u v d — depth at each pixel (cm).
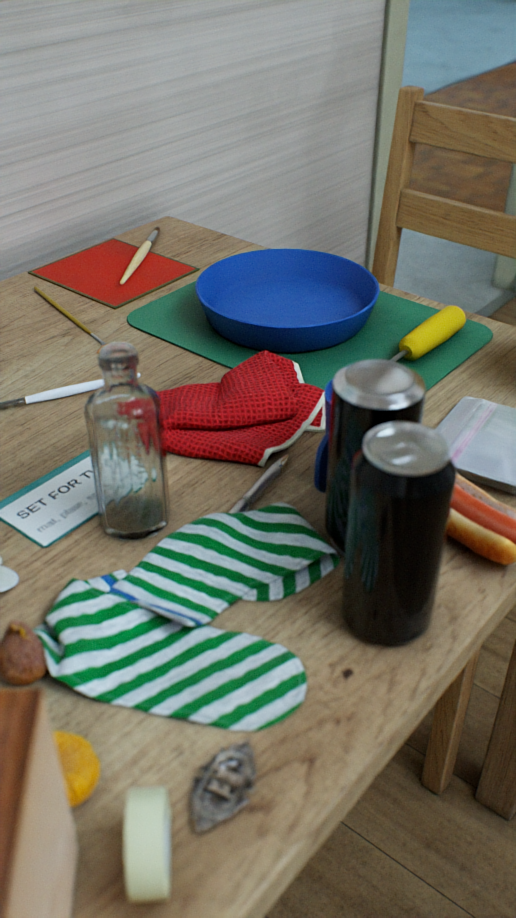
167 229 123.8
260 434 80.9
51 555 68.2
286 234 158.3
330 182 163.0
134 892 43.6
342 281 105.1
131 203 125.6
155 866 43.3
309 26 141.5
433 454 54.1
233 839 49.1
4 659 56.4
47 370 91.5
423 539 54.5
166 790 47.7
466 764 137.8
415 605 58.1
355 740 54.5
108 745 54.1
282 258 107.2
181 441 78.8
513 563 67.6
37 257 116.1
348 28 149.7
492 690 149.7
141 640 60.8
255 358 87.9
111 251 116.7
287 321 98.8
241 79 133.7
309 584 65.5
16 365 92.3
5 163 106.8
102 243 119.0
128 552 68.5
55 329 99.0
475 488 70.4
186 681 57.7
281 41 137.6
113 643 60.3
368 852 125.9
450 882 122.4
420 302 104.9
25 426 82.9
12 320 100.8
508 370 91.8
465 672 116.4
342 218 170.9
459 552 68.6
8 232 110.9
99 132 116.3
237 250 117.7
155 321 100.0
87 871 47.6
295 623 62.5
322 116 153.3
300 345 92.6
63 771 50.8
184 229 123.8
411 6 728.0
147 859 43.3
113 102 116.2
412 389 59.8
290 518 69.6
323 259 106.2
